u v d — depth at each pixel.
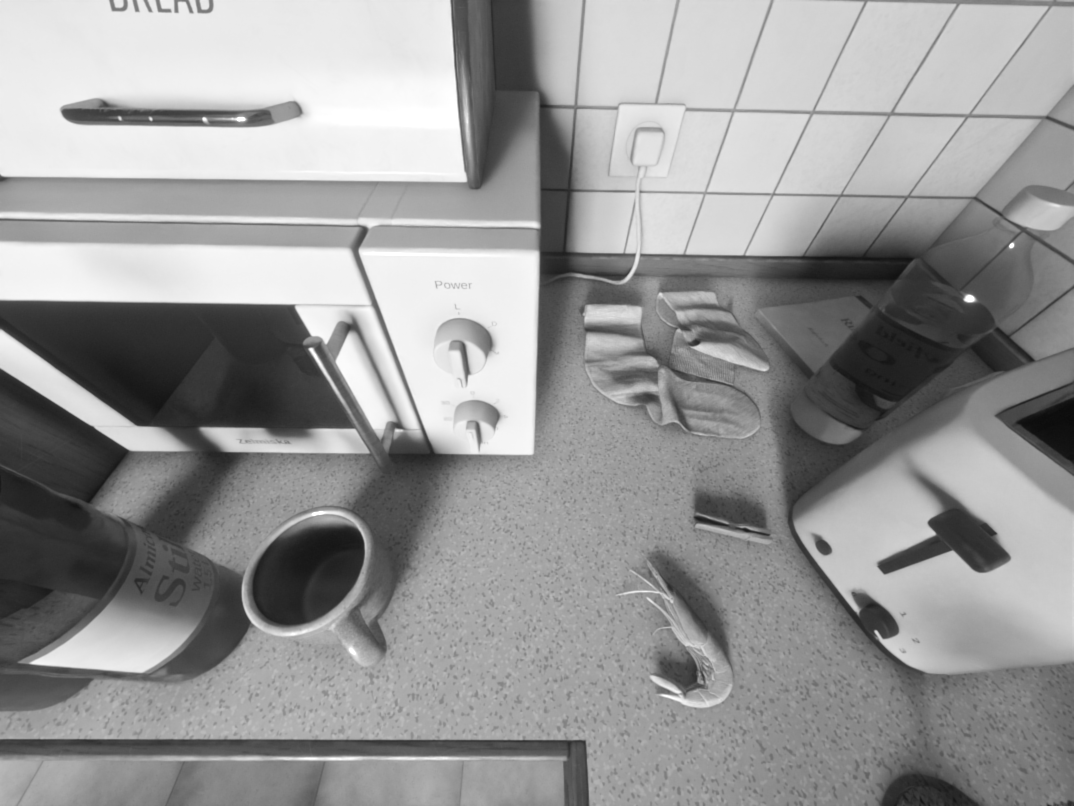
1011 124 0.496
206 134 0.253
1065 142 0.472
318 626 0.263
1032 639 0.230
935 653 0.283
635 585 0.356
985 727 0.298
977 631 0.252
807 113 0.488
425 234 0.243
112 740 0.285
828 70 0.454
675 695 0.302
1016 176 0.519
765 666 0.319
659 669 0.317
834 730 0.295
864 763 0.284
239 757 0.280
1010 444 0.233
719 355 0.529
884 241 0.621
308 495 0.405
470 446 0.344
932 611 0.273
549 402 0.488
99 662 0.228
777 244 0.625
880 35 0.430
